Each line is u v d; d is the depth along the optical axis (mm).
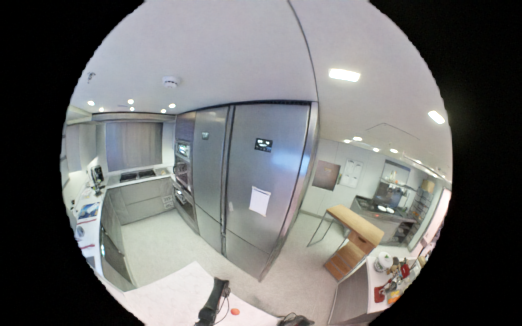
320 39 134
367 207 1633
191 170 1383
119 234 700
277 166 740
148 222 1485
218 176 1072
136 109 852
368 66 135
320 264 1295
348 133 1102
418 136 196
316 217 2753
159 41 114
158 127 2018
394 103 189
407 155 662
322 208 2653
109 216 581
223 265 1248
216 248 1406
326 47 154
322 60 212
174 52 193
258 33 161
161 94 570
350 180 2204
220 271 1129
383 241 1191
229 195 1023
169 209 2101
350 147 2147
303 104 622
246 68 348
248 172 872
